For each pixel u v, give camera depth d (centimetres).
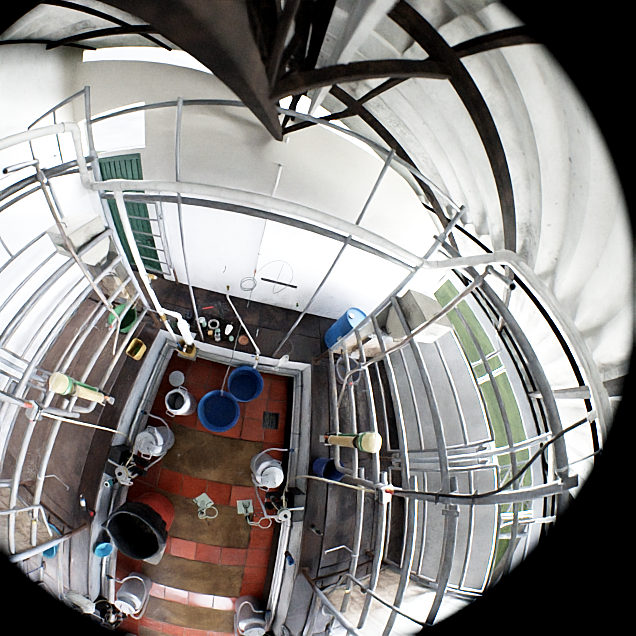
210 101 38.5
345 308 238.5
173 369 216.4
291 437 165.0
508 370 48.7
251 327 218.3
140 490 86.0
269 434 184.0
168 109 79.3
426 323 65.2
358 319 188.1
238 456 155.3
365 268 180.7
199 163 118.5
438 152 45.5
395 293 98.2
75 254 58.5
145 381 155.3
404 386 175.7
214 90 71.4
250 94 16.9
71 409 53.2
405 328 82.0
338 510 74.9
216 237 177.1
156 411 167.6
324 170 114.2
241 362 209.6
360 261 174.9
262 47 16.5
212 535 68.3
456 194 57.6
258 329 218.5
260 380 204.9
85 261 73.3
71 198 107.6
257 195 59.4
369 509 70.7
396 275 179.2
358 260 174.5
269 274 208.6
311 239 165.6
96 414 92.0
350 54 10.4
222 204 72.6
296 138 98.4
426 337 85.2
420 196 115.0
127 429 110.7
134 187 56.0
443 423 94.7
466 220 65.6
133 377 135.0
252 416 198.2
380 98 43.5
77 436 66.9
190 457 139.8
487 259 34.0
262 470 119.0
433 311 80.9
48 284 44.5
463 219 67.5
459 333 333.4
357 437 74.2
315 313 255.6
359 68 13.6
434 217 123.5
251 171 122.8
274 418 207.3
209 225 166.5
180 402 185.8
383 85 29.0
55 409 40.5
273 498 91.0
